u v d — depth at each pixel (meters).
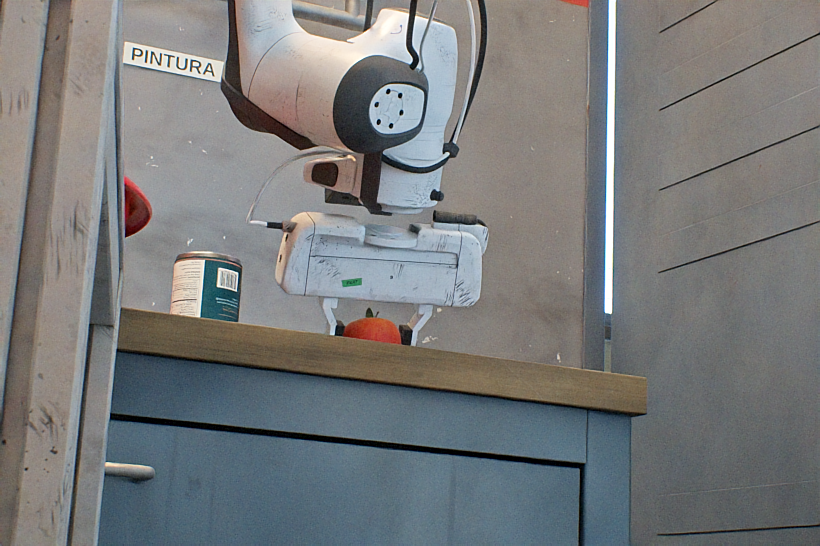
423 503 1.258
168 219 1.817
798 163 1.737
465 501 1.275
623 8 2.138
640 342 1.971
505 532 1.285
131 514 1.153
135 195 1.369
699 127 1.926
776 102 1.792
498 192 2.023
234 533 1.184
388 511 1.243
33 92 0.514
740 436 1.756
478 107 2.039
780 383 1.706
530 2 2.113
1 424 0.492
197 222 1.832
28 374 0.498
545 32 2.113
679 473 1.851
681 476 1.847
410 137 1.329
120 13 0.563
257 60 1.326
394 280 1.416
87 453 0.912
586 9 2.152
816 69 1.734
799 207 1.722
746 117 1.840
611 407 1.343
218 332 1.201
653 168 2.007
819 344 1.657
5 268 0.498
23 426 0.494
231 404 1.202
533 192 2.047
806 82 1.747
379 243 1.391
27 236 0.509
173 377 1.187
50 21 0.529
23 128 0.511
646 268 1.985
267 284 1.853
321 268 1.394
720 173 1.870
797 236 1.719
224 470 1.191
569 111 2.101
